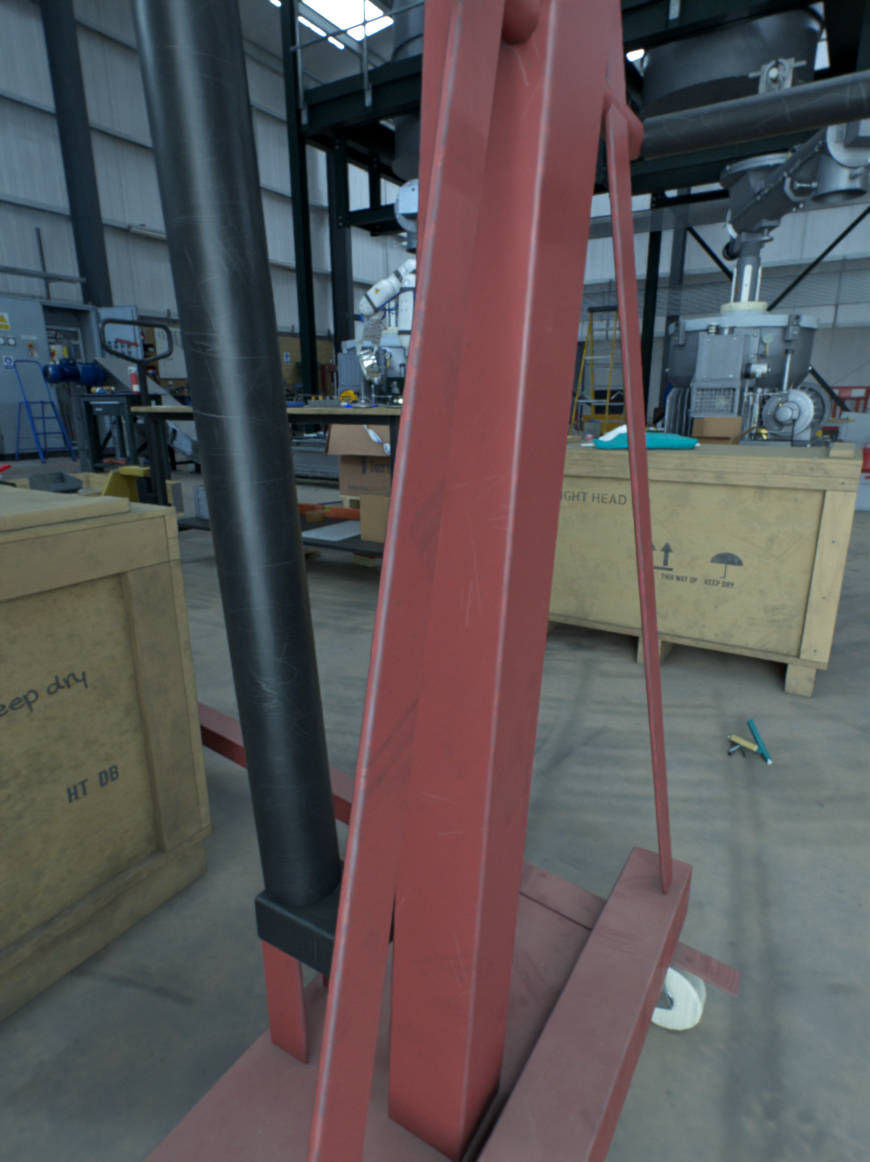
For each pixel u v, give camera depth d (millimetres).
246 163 493
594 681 1964
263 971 976
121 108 10293
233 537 540
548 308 380
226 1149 586
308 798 604
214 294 495
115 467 6531
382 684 263
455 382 289
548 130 339
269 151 12809
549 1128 569
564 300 397
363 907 265
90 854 972
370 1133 598
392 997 567
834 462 1689
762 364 4461
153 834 1063
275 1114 614
